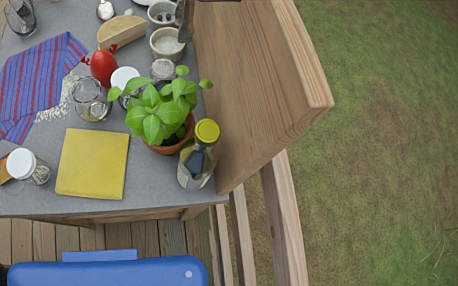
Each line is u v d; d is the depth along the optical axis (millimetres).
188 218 1274
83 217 965
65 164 580
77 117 635
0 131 618
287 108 216
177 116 388
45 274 537
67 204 567
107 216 968
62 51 695
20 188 577
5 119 625
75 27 731
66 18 744
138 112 375
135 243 1385
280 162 552
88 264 562
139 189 579
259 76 271
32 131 623
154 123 345
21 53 682
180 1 547
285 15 206
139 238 1394
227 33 368
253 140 312
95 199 571
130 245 1381
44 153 605
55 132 622
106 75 610
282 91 221
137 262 565
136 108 380
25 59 680
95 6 758
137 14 744
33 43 715
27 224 1407
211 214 1436
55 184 581
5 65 665
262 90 267
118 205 568
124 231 1406
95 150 596
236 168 400
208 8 465
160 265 554
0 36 1867
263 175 610
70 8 759
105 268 551
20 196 571
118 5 758
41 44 690
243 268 828
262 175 617
